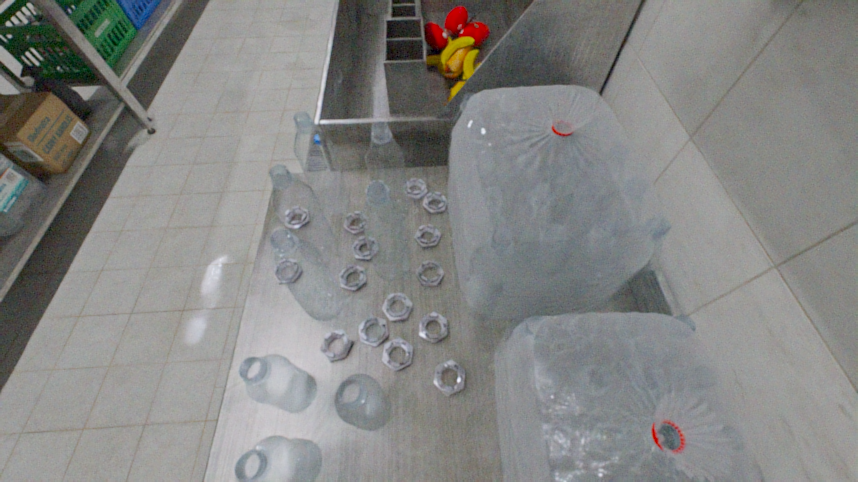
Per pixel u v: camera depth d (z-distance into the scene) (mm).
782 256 386
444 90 1146
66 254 1589
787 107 373
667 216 562
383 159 852
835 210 335
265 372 558
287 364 564
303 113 2105
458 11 1238
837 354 339
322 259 667
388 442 506
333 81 912
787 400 389
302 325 598
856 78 314
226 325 1412
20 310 1447
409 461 494
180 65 2370
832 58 331
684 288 533
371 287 636
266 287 636
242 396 539
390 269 655
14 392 1280
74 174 1554
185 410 1247
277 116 2091
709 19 464
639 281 603
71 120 1594
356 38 1314
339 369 560
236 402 535
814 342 359
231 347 1365
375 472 487
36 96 1500
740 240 436
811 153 353
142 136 2000
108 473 1149
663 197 569
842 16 322
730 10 433
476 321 602
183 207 1729
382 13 1406
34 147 1432
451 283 640
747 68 416
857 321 322
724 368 469
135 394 1276
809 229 358
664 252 573
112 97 2189
